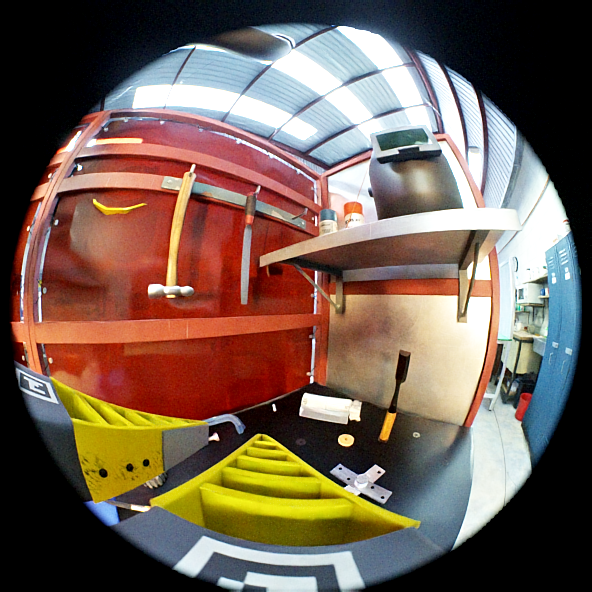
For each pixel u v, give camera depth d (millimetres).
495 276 238
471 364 301
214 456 257
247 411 455
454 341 350
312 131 4015
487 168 1073
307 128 3833
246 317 480
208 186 353
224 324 434
